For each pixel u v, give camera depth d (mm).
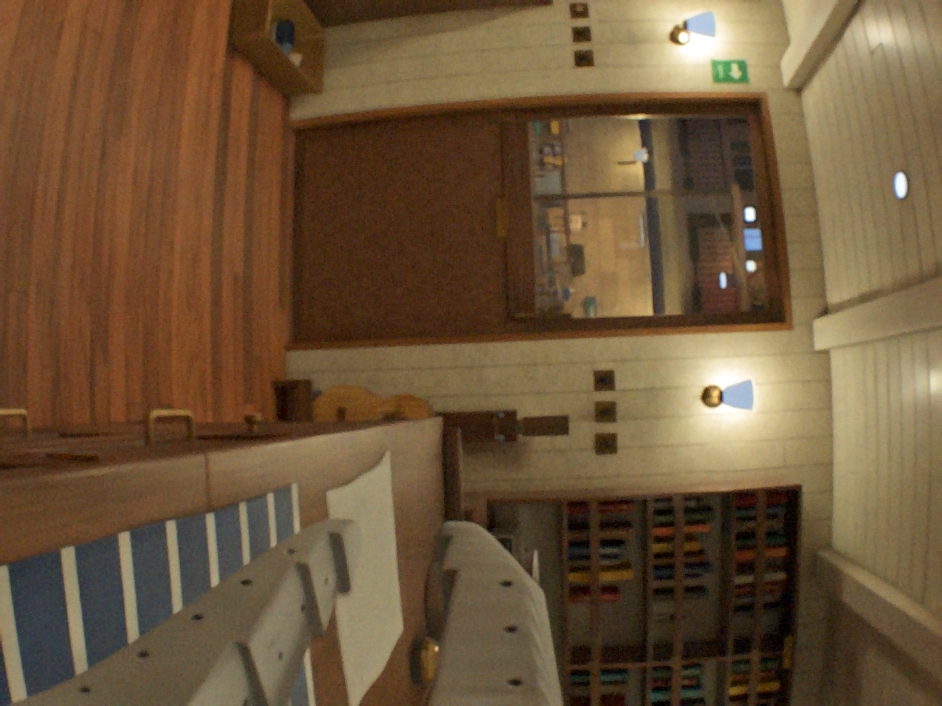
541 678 76
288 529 684
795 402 2734
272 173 2862
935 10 1500
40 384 1446
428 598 1274
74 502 369
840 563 2444
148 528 441
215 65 2314
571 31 2915
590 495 2611
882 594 1983
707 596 2554
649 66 2870
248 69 2591
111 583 390
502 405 2863
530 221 2945
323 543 107
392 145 3036
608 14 2902
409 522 1193
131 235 1849
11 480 316
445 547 110
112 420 1737
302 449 745
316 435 800
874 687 2080
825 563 2559
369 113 2993
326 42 3038
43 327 1464
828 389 2721
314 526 112
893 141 1941
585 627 2764
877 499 2222
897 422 2067
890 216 2040
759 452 2740
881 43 1897
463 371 2887
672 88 2855
